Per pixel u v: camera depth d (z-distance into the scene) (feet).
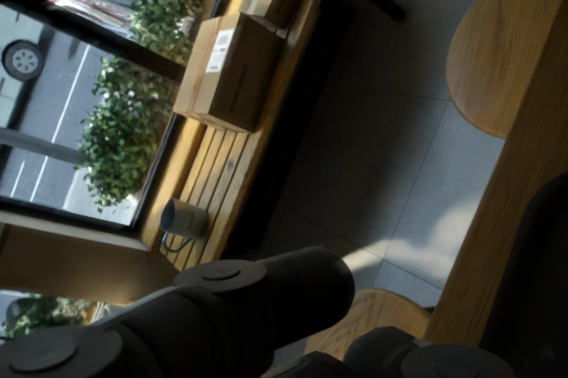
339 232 5.926
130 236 6.700
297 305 0.339
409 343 0.405
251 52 5.168
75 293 5.973
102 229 6.441
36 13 5.325
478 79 2.553
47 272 5.703
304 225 6.459
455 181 4.890
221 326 0.289
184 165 6.319
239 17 5.009
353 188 5.949
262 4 5.367
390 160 5.619
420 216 5.093
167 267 6.633
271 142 7.069
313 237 6.259
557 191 1.136
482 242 1.311
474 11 2.687
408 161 5.415
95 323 0.272
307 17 5.200
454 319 1.311
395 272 5.141
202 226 5.554
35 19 5.397
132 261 6.304
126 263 6.262
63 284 5.854
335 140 6.452
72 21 5.563
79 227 6.231
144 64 6.177
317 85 6.300
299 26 5.251
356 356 0.414
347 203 5.957
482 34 2.611
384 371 0.384
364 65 6.424
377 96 6.075
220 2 6.549
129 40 5.992
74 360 0.221
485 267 1.285
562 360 1.072
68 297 5.934
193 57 5.636
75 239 5.793
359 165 5.980
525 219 1.169
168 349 0.256
